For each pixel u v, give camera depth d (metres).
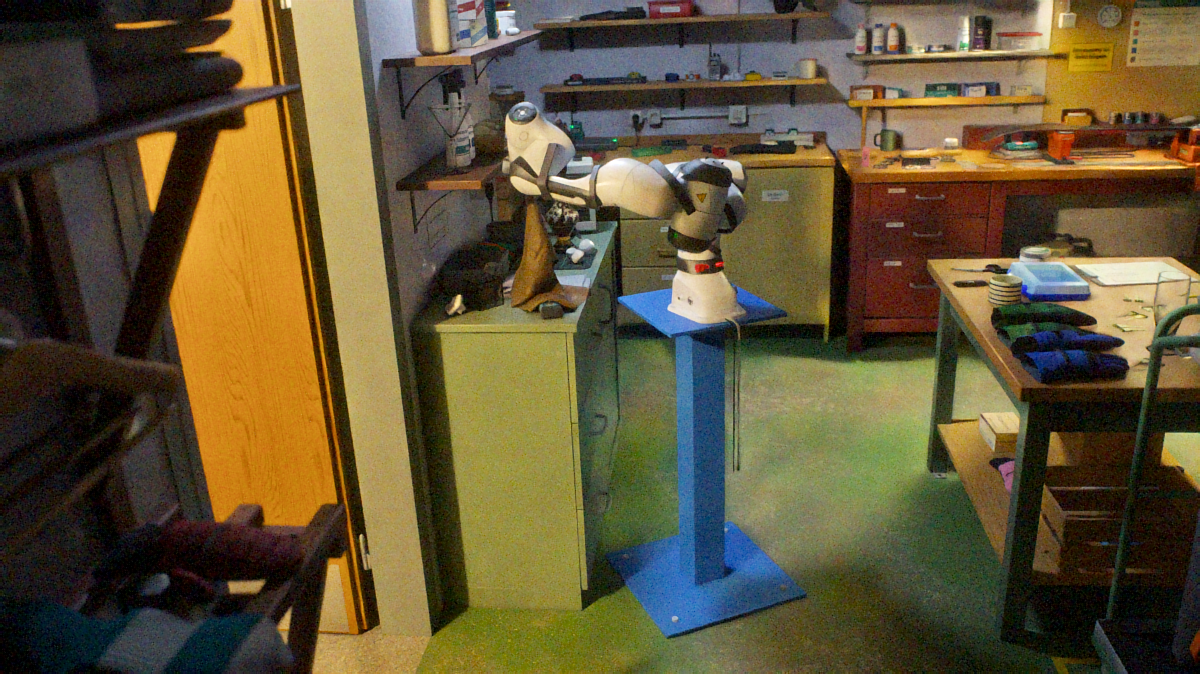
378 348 2.427
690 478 2.767
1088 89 4.572
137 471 1.341
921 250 4.380
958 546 3.018
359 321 2.408
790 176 4.442
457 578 2.810
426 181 2.425
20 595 1.108
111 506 1.239
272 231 2.330
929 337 4.717
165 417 0.975
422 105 2.660
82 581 1.136
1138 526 2.454
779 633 2.664
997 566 2.907
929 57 4.439
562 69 4.842
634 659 2.590
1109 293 2.890
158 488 1.392
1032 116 4.664
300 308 2.393
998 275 2.838
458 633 2.728
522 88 4.897
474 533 2.750
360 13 2.185
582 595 2.872
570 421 2.593
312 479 2.562
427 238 2.706
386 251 2.357
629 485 3.482
